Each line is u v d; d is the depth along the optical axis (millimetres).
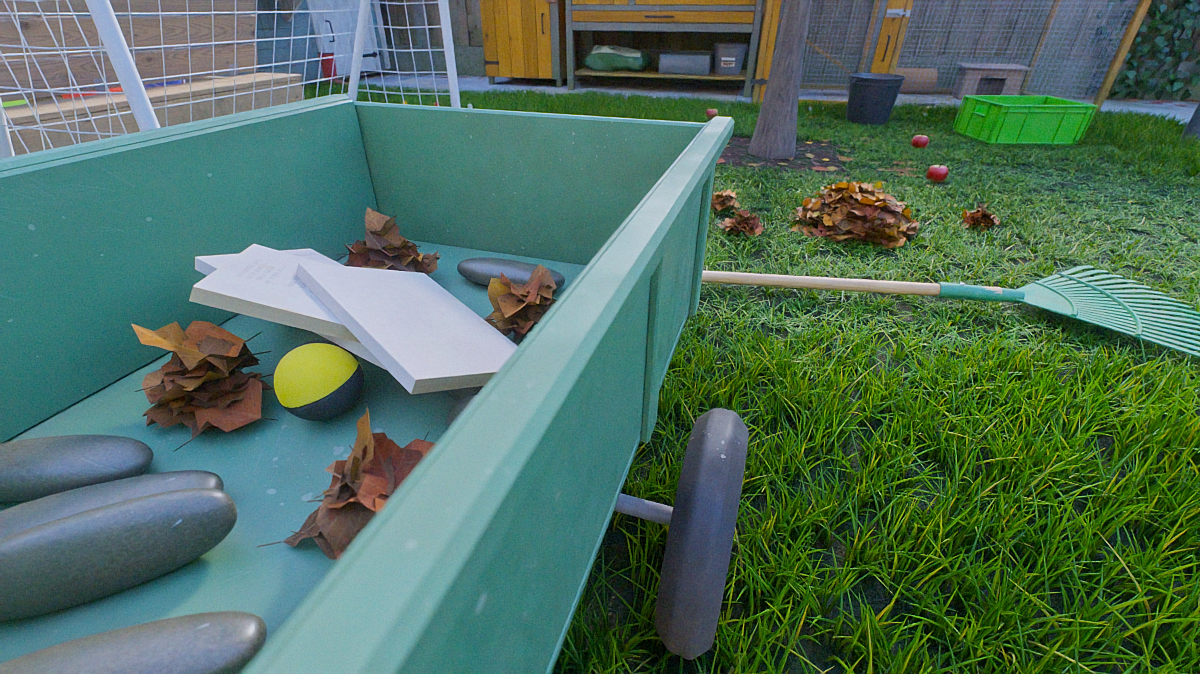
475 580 126
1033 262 1294
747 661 472
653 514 508
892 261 1297
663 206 310
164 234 500
